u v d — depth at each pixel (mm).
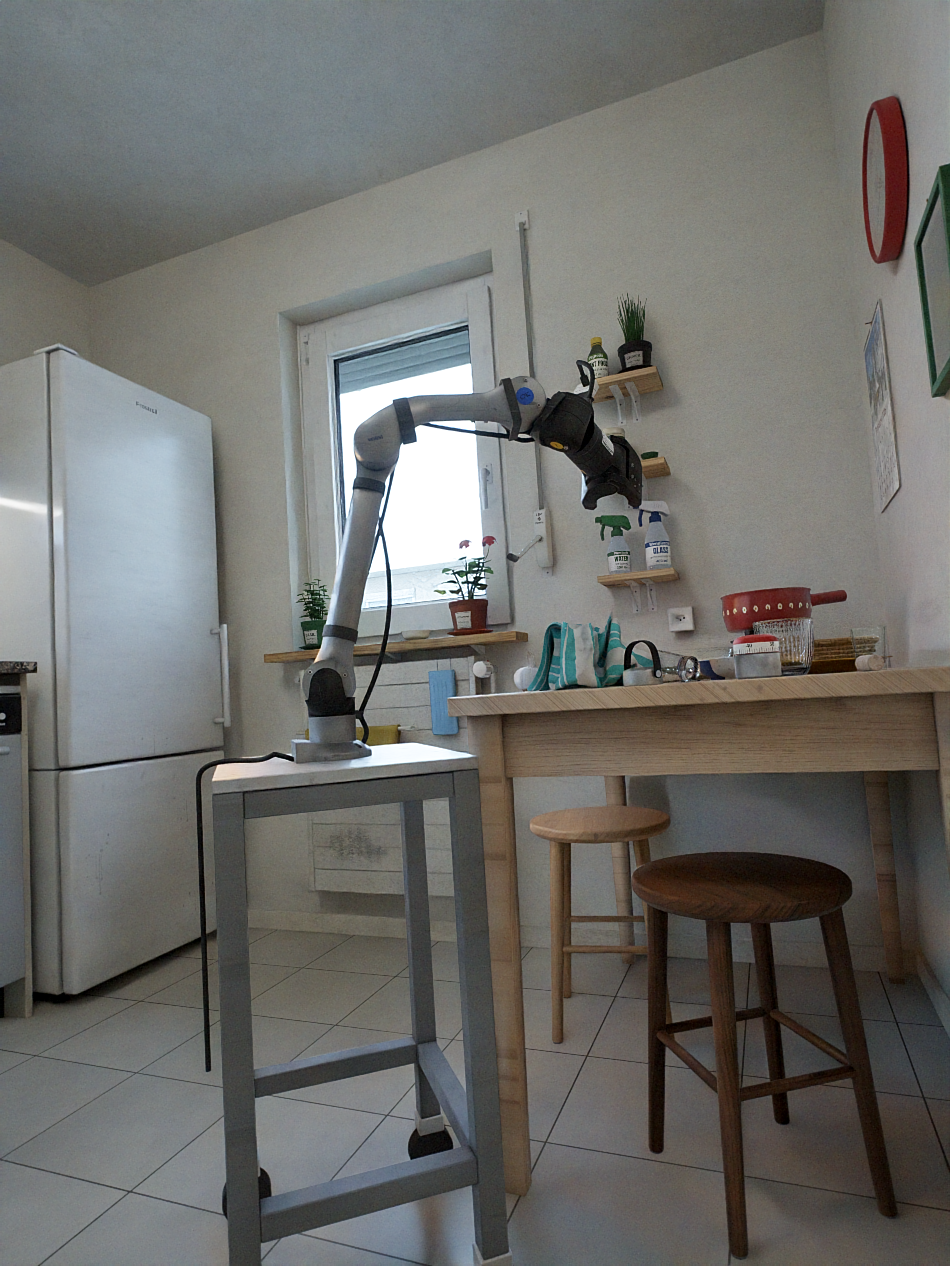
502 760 1152
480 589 2218
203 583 2484
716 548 2043
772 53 2049
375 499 1062
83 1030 1795
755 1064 1441
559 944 1596
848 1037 1047
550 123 2276
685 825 2039
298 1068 1123
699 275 2095
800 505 1969
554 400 1084
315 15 1868
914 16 1101
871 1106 1031
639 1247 994
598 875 2121
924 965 1714
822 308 1971
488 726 1154
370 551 1060
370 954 2198
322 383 2670
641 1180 1127
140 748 2178
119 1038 1737
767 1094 1008
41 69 1972
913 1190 1069
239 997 816
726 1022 1001
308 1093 1439
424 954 1193
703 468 2066
